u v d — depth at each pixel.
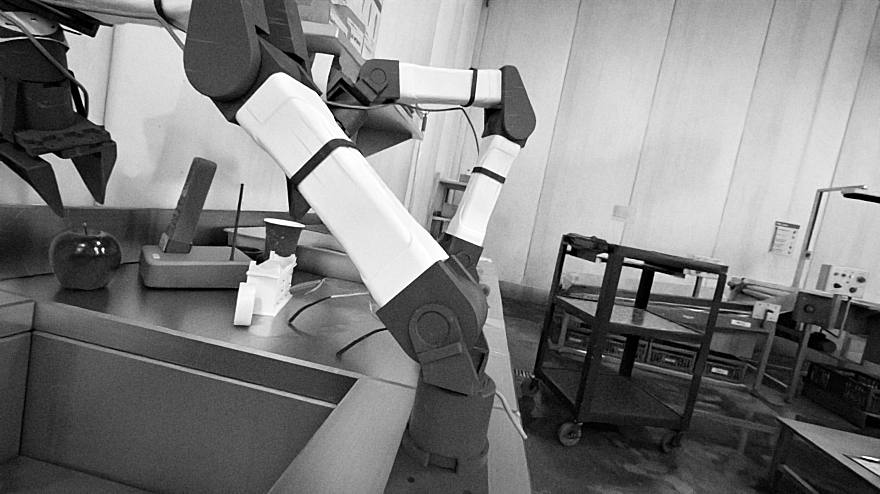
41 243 0.561
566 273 4.309
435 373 0.282
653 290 4.093
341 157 0.311
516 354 3.331
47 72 0.409
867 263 5.058
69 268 0.521
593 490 1.736
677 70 5.176
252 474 0.467
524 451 0.356
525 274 5.561
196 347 0.465
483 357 0.344
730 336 3.506
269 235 0.807
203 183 0.669
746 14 5.044
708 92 5.150
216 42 0.306
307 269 0.901
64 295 0.512
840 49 4.947
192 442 0.473
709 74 5.135
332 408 0.450
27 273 0.551
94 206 0.631
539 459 1.891
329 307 0.673
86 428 0.489
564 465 1.881
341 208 0.312
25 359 0.486
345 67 0.938
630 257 1.978
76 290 0.537
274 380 0.456
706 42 5.116
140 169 0.717
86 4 0.366
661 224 5.314
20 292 0.495
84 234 0.533
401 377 0.458
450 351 0.274
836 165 5.031
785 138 5.079
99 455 0.489
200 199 0.671
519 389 2.643
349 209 0.310
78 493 0.460
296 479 0.271
